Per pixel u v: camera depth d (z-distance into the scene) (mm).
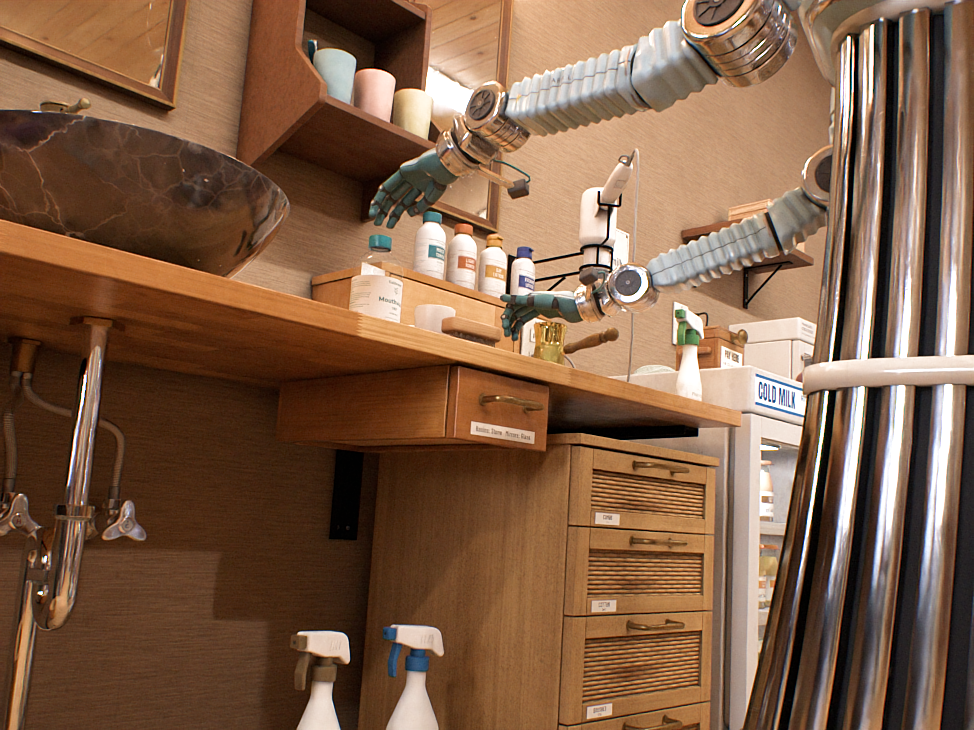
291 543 1627
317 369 1368
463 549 1535
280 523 1613
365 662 1662
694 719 1576
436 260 1668
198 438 1511
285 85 1512
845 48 1050
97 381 1084
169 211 996
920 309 944
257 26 1610
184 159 978
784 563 998
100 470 1392
